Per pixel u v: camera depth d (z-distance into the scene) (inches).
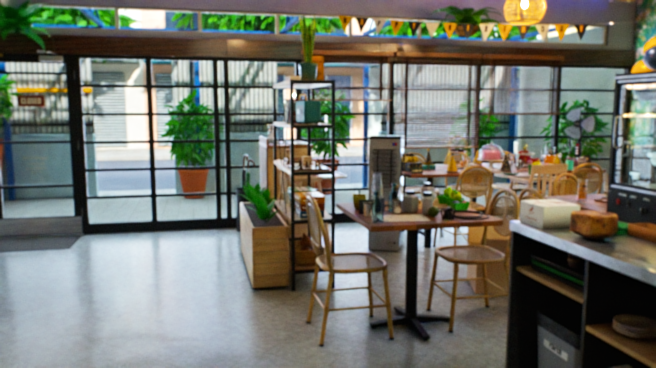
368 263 136.51
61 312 152.85
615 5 292.44
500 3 277.96
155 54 243.08
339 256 145.21
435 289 172.56
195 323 145.09
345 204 149.77
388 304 133.89
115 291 170.45
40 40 228.21
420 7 269.03
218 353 127.31
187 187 342.90
